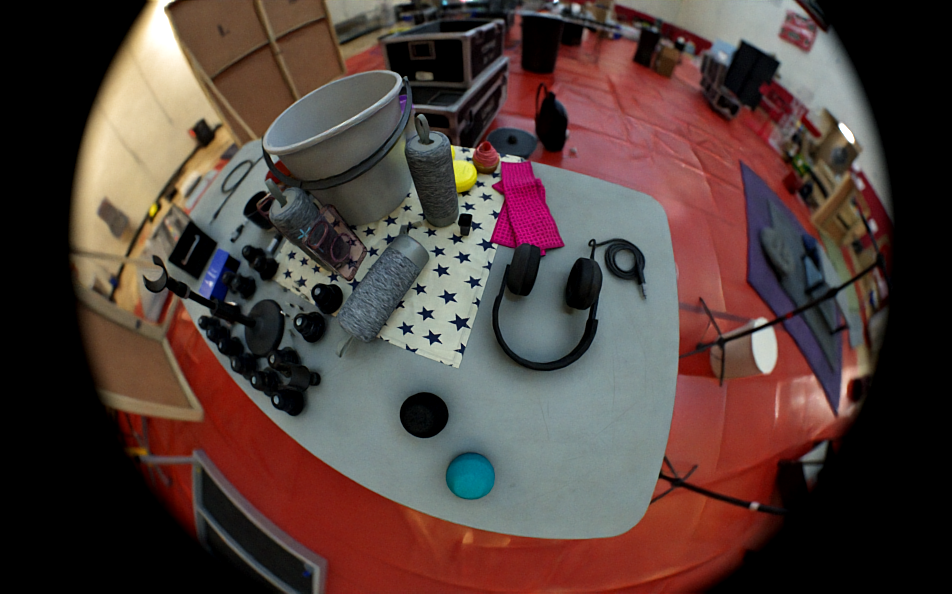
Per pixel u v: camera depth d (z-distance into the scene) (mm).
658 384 298
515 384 321
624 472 226
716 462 540
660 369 311
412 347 350
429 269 421
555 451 262
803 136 1870
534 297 393
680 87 3302
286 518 422
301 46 2149
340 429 271
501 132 1624
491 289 401
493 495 227
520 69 2773
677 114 2409
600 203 499
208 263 424
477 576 383
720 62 2089
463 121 1200
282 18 1567
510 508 213
